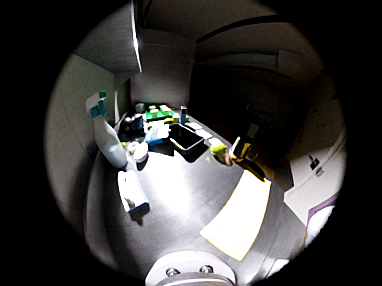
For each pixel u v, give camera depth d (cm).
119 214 6.2
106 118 23.2
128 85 61.1
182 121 44.6
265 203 12.6
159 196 15.2
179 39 41.4
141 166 21.3
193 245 5.7
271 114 268.7
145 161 23.4
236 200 15.9
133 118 32.5
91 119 10.2
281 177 73.7
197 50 153.5
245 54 87.2
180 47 53.2
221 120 382.5
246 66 168.4
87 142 8.1
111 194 9.1
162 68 66.9
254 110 357.6
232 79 395.2
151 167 22.2
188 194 17.5
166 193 16.5
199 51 159.7
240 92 392.7
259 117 338.3
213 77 519.3
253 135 253.9
